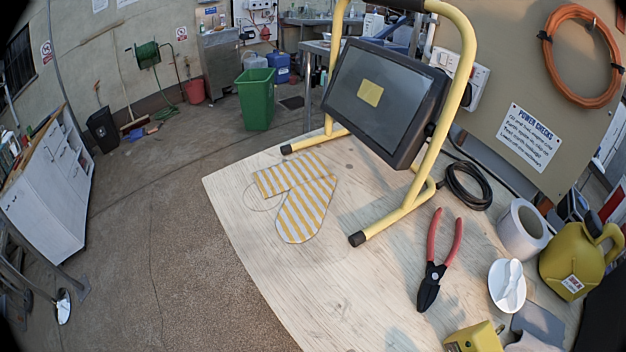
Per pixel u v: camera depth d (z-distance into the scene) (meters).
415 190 0.287
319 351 0.197
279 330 0.884
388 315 0.228
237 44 2.059
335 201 0.348
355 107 0.303
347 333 0.213
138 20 1.362
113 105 1.758
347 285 0.256
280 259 0.275
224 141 1.847
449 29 0.372
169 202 1.342
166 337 0.743
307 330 0.214
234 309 0.930
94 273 0.840
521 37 0.243
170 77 2.145
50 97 0.911
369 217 0.330
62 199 0.753
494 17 0.267
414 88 0.228
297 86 2.752
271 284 0.250
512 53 0.282
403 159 0.257
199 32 1.969
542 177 0.331
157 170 1.553
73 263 0.813
